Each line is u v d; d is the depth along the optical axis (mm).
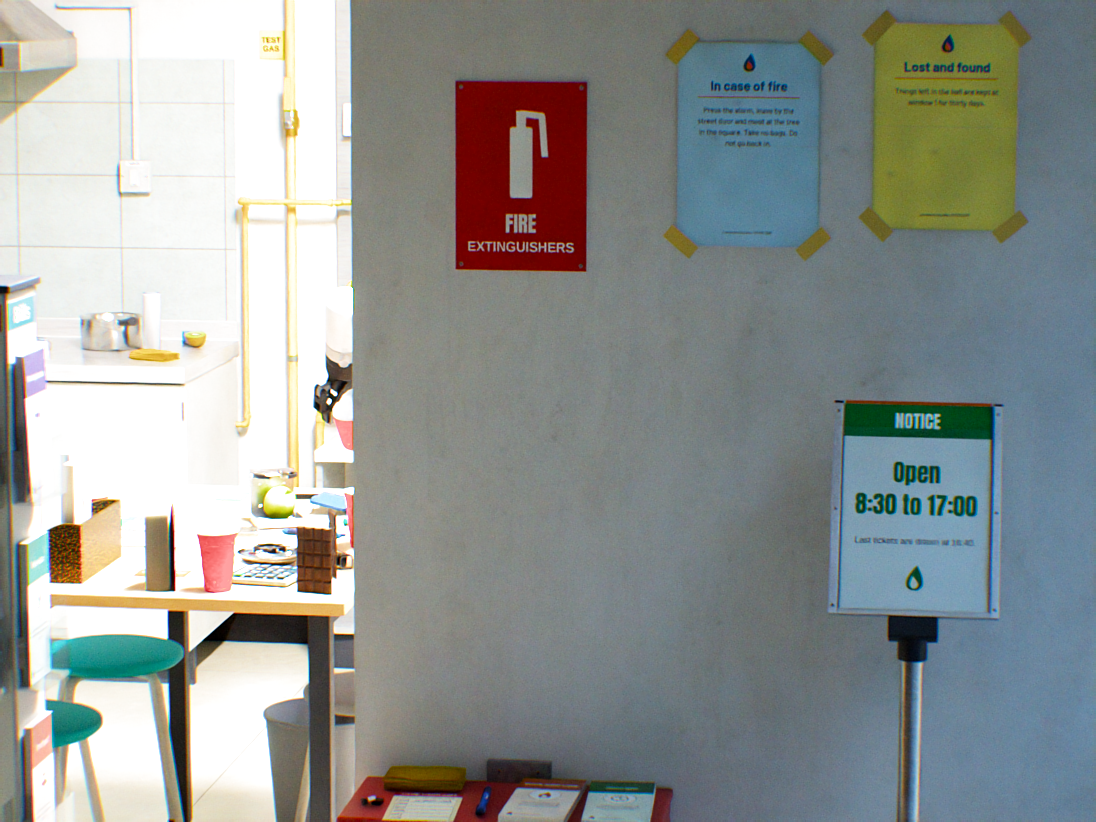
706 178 4277
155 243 8058
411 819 4234
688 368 4324
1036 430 4266
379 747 4476
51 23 7954
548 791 4343
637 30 4260
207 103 7980
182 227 8041
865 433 4128
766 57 4238
